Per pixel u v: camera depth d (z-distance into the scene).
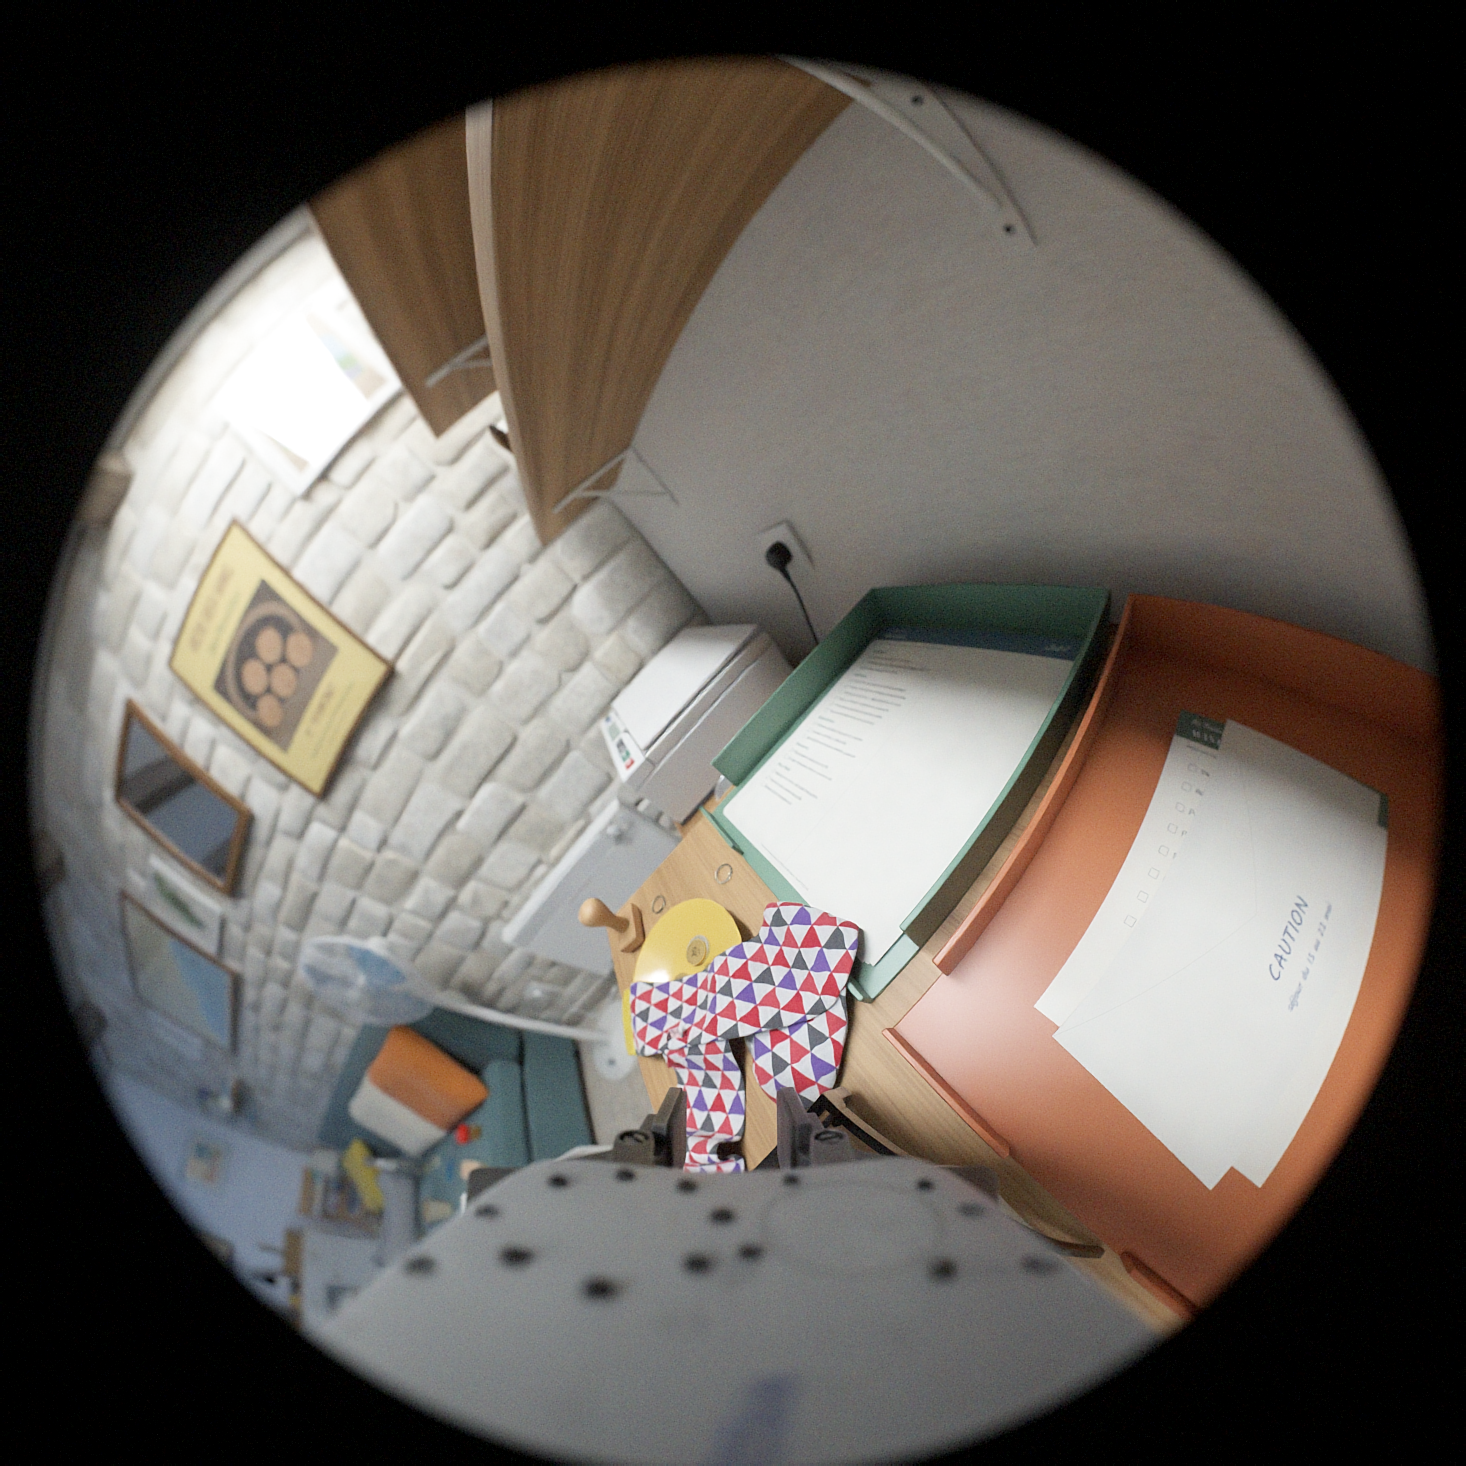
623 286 0.118
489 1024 0.966
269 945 0.559
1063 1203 0.053
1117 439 0.099
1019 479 0.175
